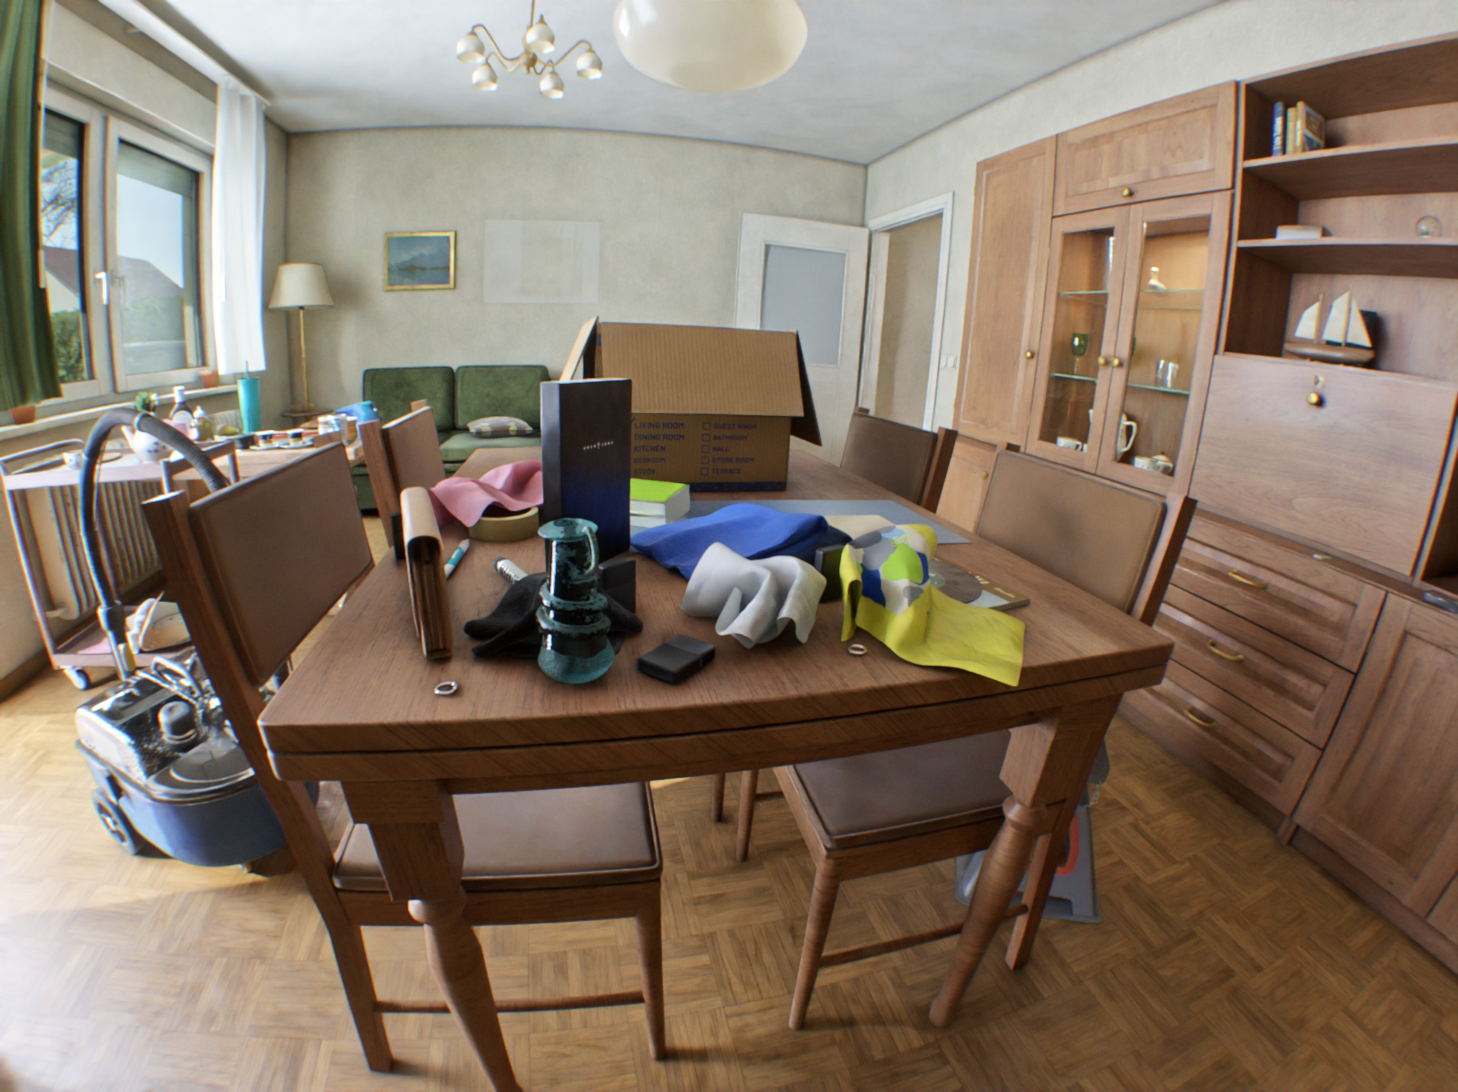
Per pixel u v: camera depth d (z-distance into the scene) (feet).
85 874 2.823
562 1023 2.744
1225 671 4.539
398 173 11.299
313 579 2.097
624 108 10.860
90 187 5.273
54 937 2.323
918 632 1.778
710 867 3.942
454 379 12.739
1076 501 2.738
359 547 2.581
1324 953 2.850
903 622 1.769
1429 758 2.795
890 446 4.359
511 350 13.306
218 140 7.134
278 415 11.573
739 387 3.274
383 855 1.540
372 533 10.338
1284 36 4.185
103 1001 2.111
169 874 3.064
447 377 12.569
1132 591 2.379
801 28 2.393
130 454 5.158
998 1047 2.656
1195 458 5.235
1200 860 3.854
